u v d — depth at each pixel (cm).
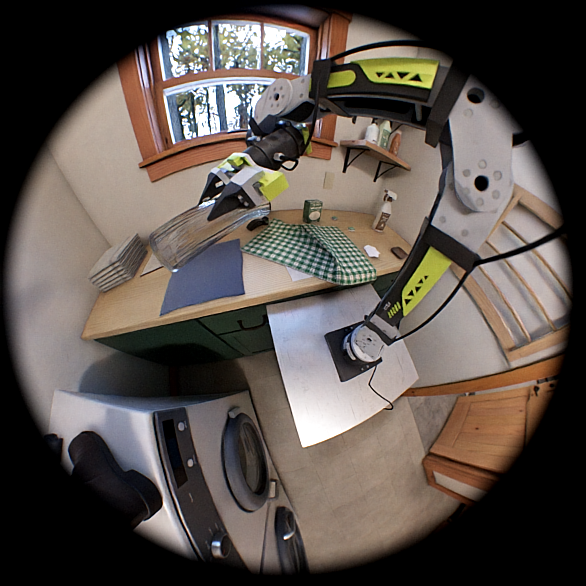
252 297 35.8
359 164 55.5
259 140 10.7
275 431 69.6
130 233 43.5
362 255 49.8
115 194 23.6
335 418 22.1
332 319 38.5
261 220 56.2
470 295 31.4
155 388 55.1
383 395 24.3
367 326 20.6
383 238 63.9
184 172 37.7
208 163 39.6
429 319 10.1
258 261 44.3
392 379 26.7
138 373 46.4
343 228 64.1
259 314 46.7
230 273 40.1
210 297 34.4
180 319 32.6
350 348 26.9
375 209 86.0
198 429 20.7
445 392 38.2
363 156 50.6
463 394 55.0
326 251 48.5
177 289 35.5
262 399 85.9
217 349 66.3
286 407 82.8
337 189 70.2
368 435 62.0
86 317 20.9
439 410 56.6
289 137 11.5
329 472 44.1
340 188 69.8
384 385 26.0
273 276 40.5
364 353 24.7
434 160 25.5
